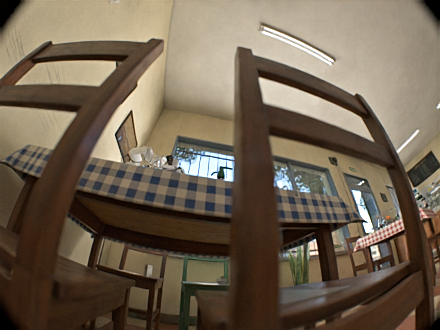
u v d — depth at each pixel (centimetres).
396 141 292.3
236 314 8.4
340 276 164.6
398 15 88.1
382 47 142.9
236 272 10.2
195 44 188.9
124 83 18.9
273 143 288.8
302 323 10.4
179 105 271.4
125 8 68.9
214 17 158.5
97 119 15.1
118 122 123.8
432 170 253.4
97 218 83.0
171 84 238.9
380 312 8.6
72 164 12.1
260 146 15.4
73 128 13.1
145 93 169.8
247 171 13.7
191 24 165.5
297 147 303.1
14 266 5.2
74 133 12.9
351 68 189.0
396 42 124.9
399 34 111.7
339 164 315.4
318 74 210.2
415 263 13.5
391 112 232.9
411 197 18.3
